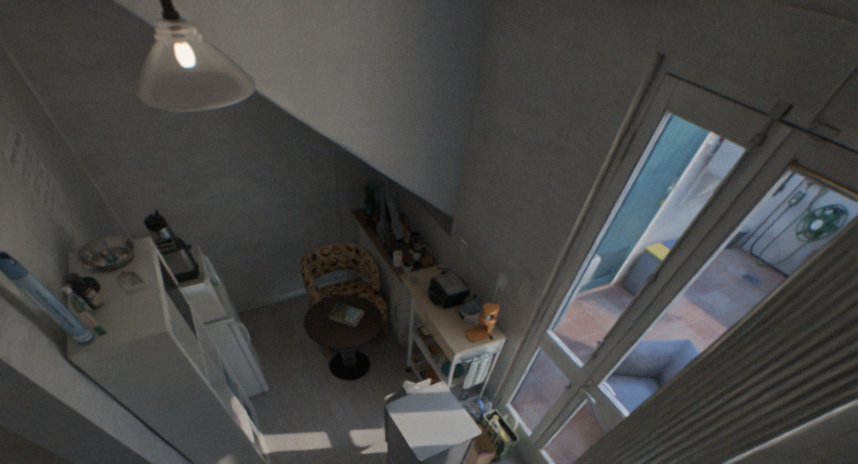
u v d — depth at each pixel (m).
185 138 2.389
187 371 1.579
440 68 1.724
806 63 0.863
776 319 1.102
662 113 1.200
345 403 3.068
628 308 1.543
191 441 1.983
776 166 1.000
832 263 0.962
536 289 1.964
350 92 1.659
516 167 1.788
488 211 2.095
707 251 1.219
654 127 1.233
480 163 2.013
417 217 2.904
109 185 2.427
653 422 1.629
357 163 2.944
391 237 3.025
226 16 1.327
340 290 3.166
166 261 1.956
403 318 3.086
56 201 1.737
